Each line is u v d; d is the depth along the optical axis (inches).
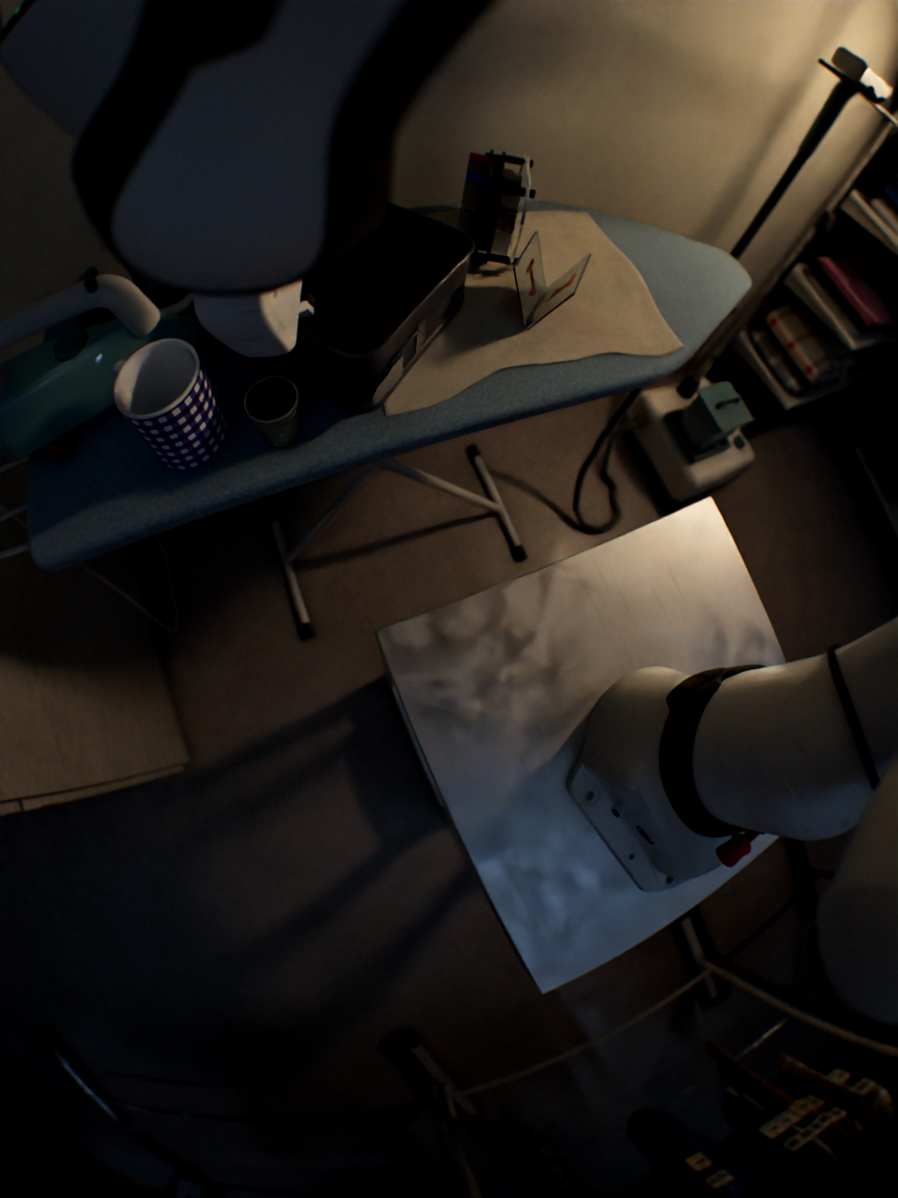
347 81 2.48
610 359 21.05
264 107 2.51
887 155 30.09
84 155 2.60
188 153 2.72
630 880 12.90
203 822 36.71
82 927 26.34
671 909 12.47
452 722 14.47
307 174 3.36
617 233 25.76
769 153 29.52
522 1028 31.12
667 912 12.41
